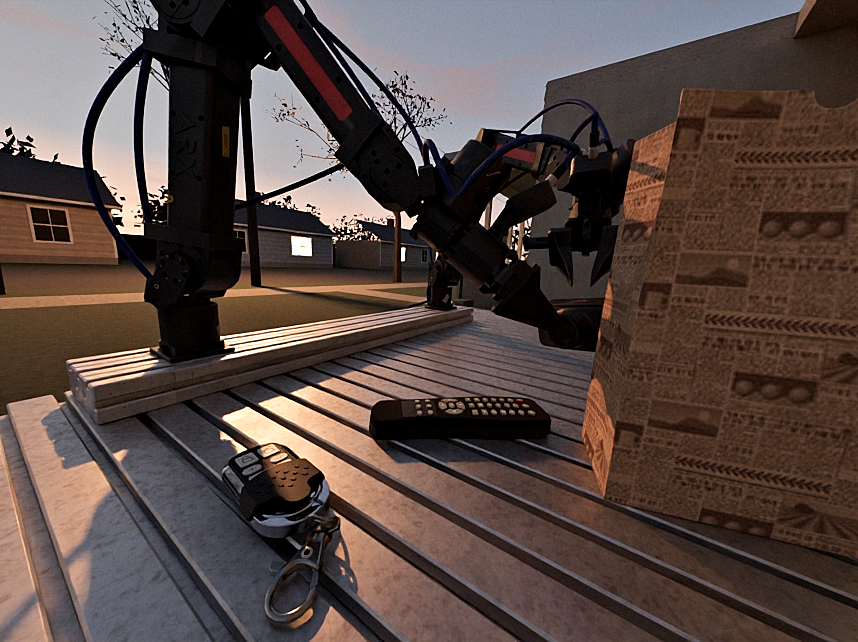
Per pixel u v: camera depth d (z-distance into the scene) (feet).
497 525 0.677
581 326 1.035
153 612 0.482
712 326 0.653
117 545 0.587
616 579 0.571
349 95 1.041
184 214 1.133
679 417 0.689
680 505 0.718
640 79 8.093
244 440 0.968
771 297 0.626
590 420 0.985
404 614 0.497
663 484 0.723
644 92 8.082
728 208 0.632
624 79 8.281
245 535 0.621
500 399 1.139
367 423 1.071
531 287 1.021
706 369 0.664
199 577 0.543
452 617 0.496
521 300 1.037
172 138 1.084
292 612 0.475
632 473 0.738
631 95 8.242
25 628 0.453
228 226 1.255
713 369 0.660
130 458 0.831
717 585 0.570
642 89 8.097
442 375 1.570
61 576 0.564
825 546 0.651
